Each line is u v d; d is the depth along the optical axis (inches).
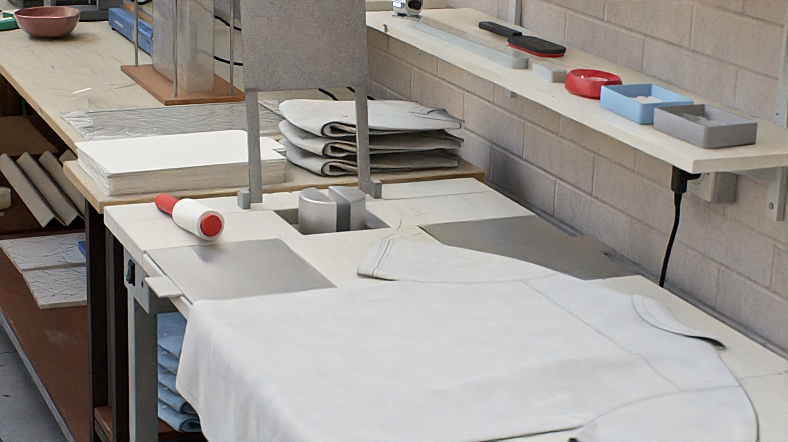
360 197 105.49
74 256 182.04
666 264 99.15
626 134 89.22
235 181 112.93
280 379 79.48
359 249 100.44
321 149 115.18
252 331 85.89
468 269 96.93
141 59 153.28
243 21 106.64
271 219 105.84
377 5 127.75
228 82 142.64
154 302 100.86
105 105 134.92
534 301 91.92
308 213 104.84
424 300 91.49
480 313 89.77
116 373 113.59
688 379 81.61
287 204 109.21
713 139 85.72
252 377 80.18
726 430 75.76
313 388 78.87
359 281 94.72
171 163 111.81
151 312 100.96
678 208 98.25
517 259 99.57
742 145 86.74
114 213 105.97
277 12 107.44
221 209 107.61
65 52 155.25
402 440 73.38
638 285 95.66
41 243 186.08
